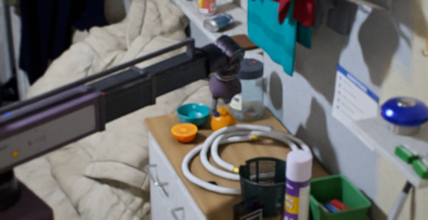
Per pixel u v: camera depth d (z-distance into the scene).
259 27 2.410
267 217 2.180
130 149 2.765
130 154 2.759
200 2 3.163
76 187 2.927
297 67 2.501
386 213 2.135
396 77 1.993
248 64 2.600
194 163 2.415
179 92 2.882
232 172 2.373
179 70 2.136
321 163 2.447
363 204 2.136
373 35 2.062
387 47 2.010
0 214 1.807
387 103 1.828
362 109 2.168
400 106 1.806
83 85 1.992
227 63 2.253
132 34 3.244
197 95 2.888
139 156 2.758
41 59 3.674
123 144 2.781
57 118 1.885
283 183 2.127
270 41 2.341
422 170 1.662
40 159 3.277
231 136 2.554
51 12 3.579
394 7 1.953
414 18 1.883
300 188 2.017
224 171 2.378
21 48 3.656
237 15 3.192
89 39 3.253
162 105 2.814
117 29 3.267
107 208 2.816
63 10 3.534
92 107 1.946
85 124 1.947
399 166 1.718
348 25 2.005
